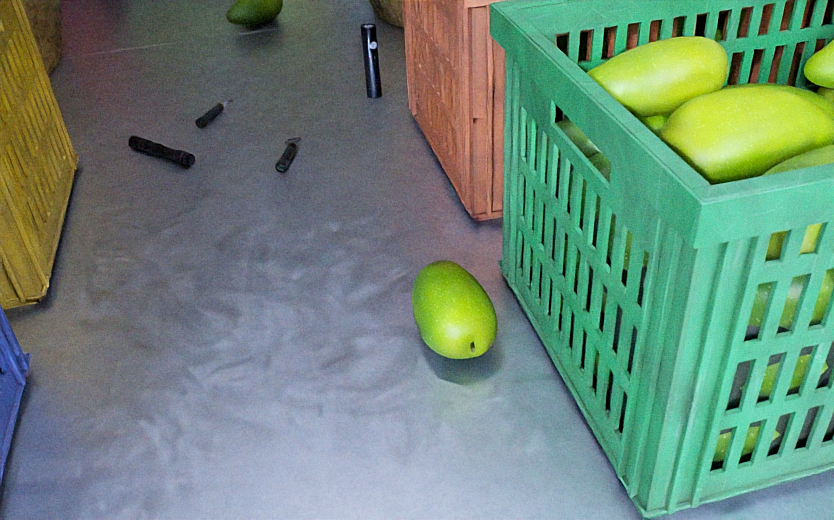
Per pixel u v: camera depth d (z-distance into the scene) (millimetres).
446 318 712
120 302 856
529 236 743
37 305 859
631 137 475
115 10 1710
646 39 737
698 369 500
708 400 528
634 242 523
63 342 806
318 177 1059
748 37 765
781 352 519
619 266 557
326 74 1353
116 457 677
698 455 563
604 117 506
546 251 703
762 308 519
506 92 714
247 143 1153
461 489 631
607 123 503
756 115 574
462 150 923
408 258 895
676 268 470
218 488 644
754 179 427
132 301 856
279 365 761
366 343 780
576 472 639
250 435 690
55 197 978
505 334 781
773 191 417
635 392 560
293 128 1186
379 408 708
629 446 596
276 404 719
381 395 721
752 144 566
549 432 675
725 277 455
